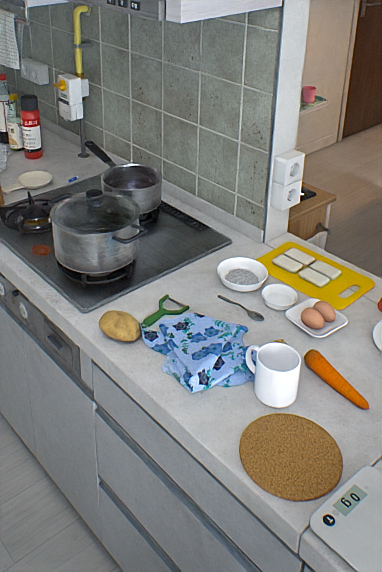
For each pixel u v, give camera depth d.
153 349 1.326
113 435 1.438
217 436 1.120
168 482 1.301
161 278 1.571
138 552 1.503
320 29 4.077
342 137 4.679
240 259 1.595
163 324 1.391
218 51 1.668
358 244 3.317
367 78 4.641
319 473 1.037
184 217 1.843
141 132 2.043
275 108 1.564
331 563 0.912
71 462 1.699
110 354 1.316
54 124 2.476
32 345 1.696
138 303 1.477
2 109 2.327
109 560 1.766
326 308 1.387
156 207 1.797
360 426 1.140
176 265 1.610
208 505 1.184
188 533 1.277
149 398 1.213
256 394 1.193
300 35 1.537
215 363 1.277
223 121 1.723
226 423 1.147
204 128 1.791
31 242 1.716
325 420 1.153
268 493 1.014
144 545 1.464
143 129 2.030
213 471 1.099
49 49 2.371
